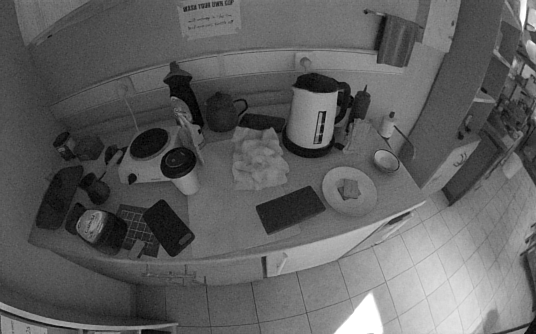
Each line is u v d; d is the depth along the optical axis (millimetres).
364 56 677
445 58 693
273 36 622
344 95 550
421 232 1133
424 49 691
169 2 462
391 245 1115
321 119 500
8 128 284
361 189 486
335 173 522
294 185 514
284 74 743
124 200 477
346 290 943
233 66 646
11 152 301
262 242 400
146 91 638
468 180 1034
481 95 632
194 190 488
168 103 739
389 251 1085
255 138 624
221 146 625
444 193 1341
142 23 486
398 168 504
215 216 448
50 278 340
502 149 642
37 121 455
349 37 648
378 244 1141
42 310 153
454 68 651
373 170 536
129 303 793
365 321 761
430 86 880
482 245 836
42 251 360
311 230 419
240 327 817
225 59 621
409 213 800
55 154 571
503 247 684
